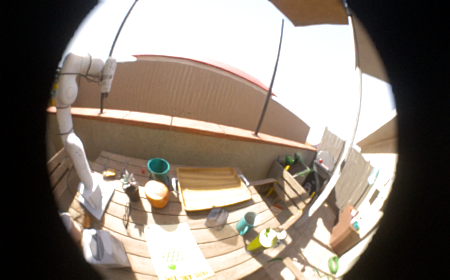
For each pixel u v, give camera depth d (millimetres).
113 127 471
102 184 228
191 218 395
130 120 521
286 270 329
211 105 3362
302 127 6014
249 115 4015
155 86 2462
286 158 1159
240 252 275
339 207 922
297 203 691
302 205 635
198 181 630
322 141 2026
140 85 2225
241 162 1045
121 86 1883
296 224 987
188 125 744
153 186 372
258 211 526
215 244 302
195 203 479
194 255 224
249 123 4163
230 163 996
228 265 207
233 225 417
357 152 786
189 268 160
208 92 3153
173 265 148
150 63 2071
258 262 216
